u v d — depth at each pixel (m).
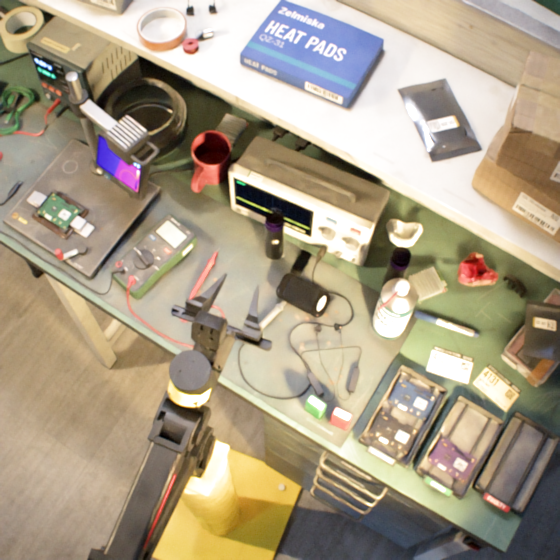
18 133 1.684
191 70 1.250
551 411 1.437
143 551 1.093
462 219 1.154
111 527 2.058
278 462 1.949
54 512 2.070
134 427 2.180
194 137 1.686
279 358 1.474
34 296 2.345
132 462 2.138
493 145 1.094
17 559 2.009
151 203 1.612
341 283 1.542
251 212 1.569
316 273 1.550
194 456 1.253
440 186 1.163
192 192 1.624
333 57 1.231
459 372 1.468
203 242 1.575
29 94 1.736
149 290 1.529
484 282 1.531
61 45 1.549
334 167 1.504
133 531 1.080
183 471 1.230
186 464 1.238
